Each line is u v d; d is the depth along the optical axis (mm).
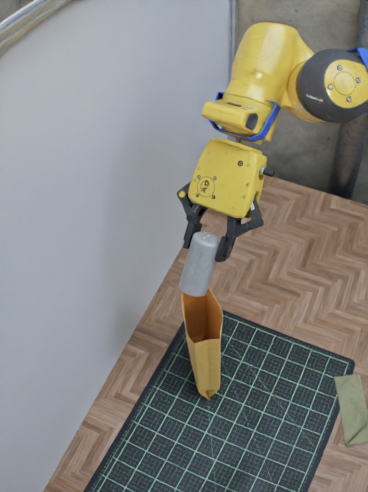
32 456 852
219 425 1033
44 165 649
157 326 1206
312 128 1471
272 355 1138
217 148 682
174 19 867
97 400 1083
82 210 789
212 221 1418
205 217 1429
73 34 602
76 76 647
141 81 834
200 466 974
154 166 1012
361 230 1375
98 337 1004
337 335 1164
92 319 951
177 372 1122
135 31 751
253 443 1002
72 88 649
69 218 758
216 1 1028
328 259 1314
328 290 1250
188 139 1150
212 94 1209
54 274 764
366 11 1014
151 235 1118
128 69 776
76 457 993
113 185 866
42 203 674
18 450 793
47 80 589
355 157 1374
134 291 1123
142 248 1090
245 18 1272
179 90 1006
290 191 1485
